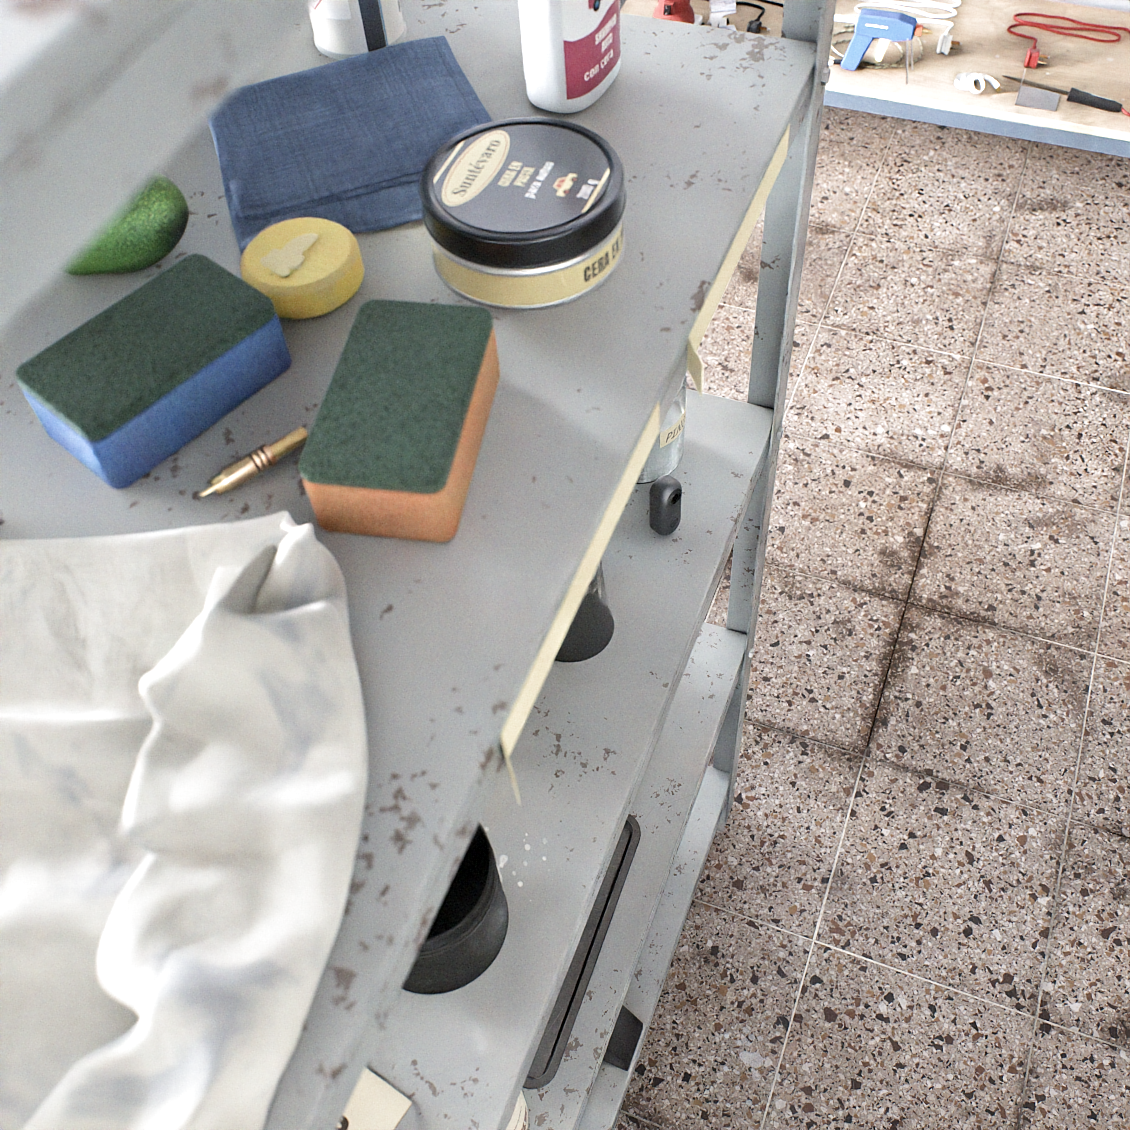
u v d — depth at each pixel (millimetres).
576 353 649
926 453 2163
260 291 626
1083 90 2424
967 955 1627
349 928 466
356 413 568
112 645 550
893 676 1893
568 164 670
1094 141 2371
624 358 645
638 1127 1521
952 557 2023
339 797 477
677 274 683
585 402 627
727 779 1693
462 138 689
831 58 2534
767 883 1703
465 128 772
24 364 601
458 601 555
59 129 189
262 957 431
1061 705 1846
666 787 1299
